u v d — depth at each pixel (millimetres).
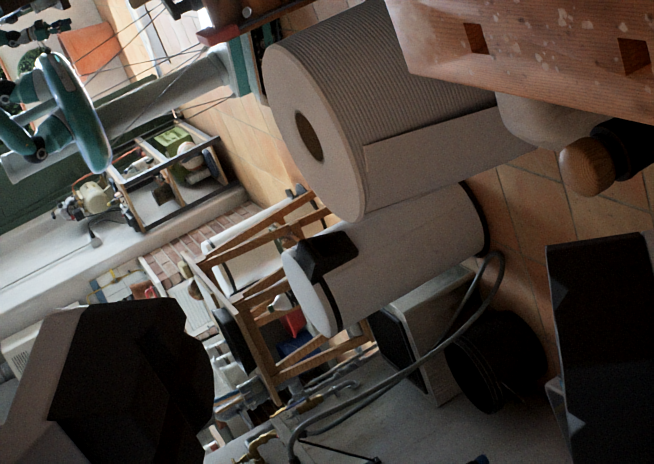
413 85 938
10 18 3016
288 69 965
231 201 5944
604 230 2150
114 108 3782
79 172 6854
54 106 3569
